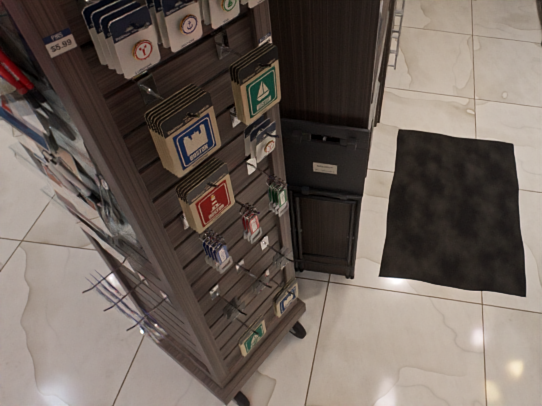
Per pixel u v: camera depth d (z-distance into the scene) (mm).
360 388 1692
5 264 1912
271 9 1069
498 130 2560
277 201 1030
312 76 1197
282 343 1774
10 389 1636
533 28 3196
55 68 555
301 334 1730
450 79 2807
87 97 605
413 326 1845
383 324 1843
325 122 1312
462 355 1787
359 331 1820
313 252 1849
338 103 1254
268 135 857
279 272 1427
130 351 1728
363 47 1113
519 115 2645
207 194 794
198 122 690
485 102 2697
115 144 676
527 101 2724
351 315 1857
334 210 1621
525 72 2892
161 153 699
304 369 1721
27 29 524
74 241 1990
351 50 1124
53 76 573
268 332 1563
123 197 741
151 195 804
